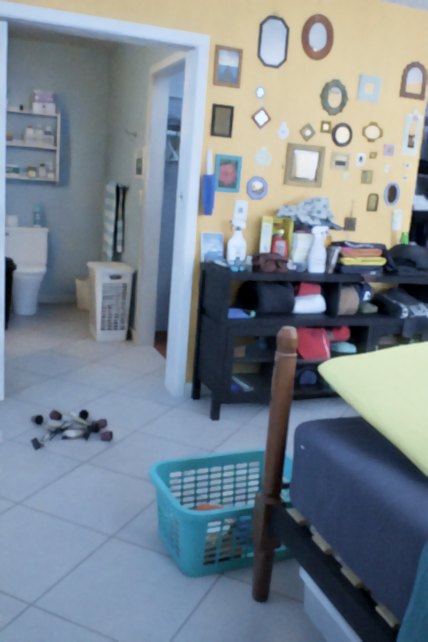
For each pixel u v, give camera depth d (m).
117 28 3.277
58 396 3.736
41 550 2.208
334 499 1.654
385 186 4.097
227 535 2.239
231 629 1.891
